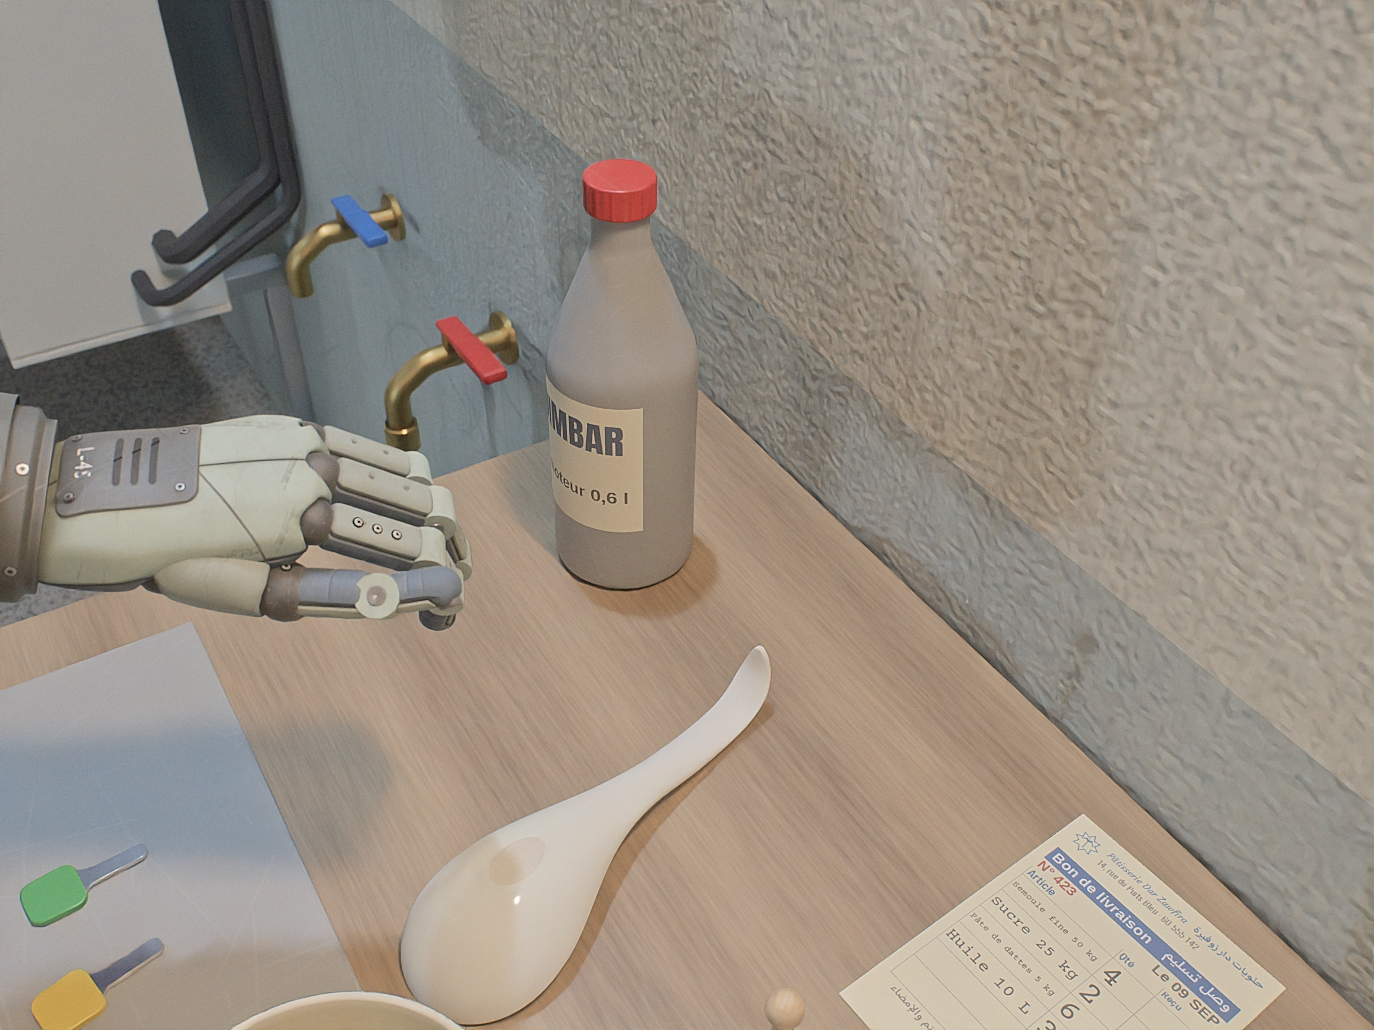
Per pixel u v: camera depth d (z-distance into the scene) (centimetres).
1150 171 47.3
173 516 38.3
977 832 57.9
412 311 134.6
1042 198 52.4
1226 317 46.6
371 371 158.3
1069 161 50.5
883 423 67.5
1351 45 39.3
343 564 70.2
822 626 67.4
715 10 68.0
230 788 58.4
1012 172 53.3
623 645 66.1
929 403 63.5
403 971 51.8
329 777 59.5
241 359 235.4
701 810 58.5
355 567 70.1
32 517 37.3
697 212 76.8
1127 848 57.4
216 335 241.1
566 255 95.5
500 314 110.9
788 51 63.7
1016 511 60.5
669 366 60.8
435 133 110.8
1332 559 46.1
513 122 95.7
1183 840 58.1
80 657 64.8
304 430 40.8
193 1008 50.5
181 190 157.5
